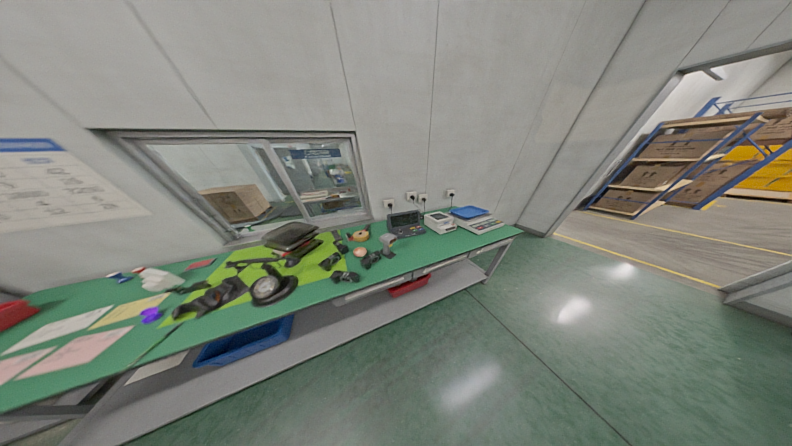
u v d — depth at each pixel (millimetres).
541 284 1385
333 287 621
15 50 414
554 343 962
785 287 958
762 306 1036
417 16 676
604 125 1380
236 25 520
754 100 3416
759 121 1908
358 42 652
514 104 1135
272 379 864
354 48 657
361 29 634
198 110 589
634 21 1124
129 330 494
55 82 458
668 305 1153
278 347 895
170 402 707
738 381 776
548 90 1184
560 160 1712
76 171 559
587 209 2980
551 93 1212
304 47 603
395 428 690
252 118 657
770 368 814
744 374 798
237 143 738
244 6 506
